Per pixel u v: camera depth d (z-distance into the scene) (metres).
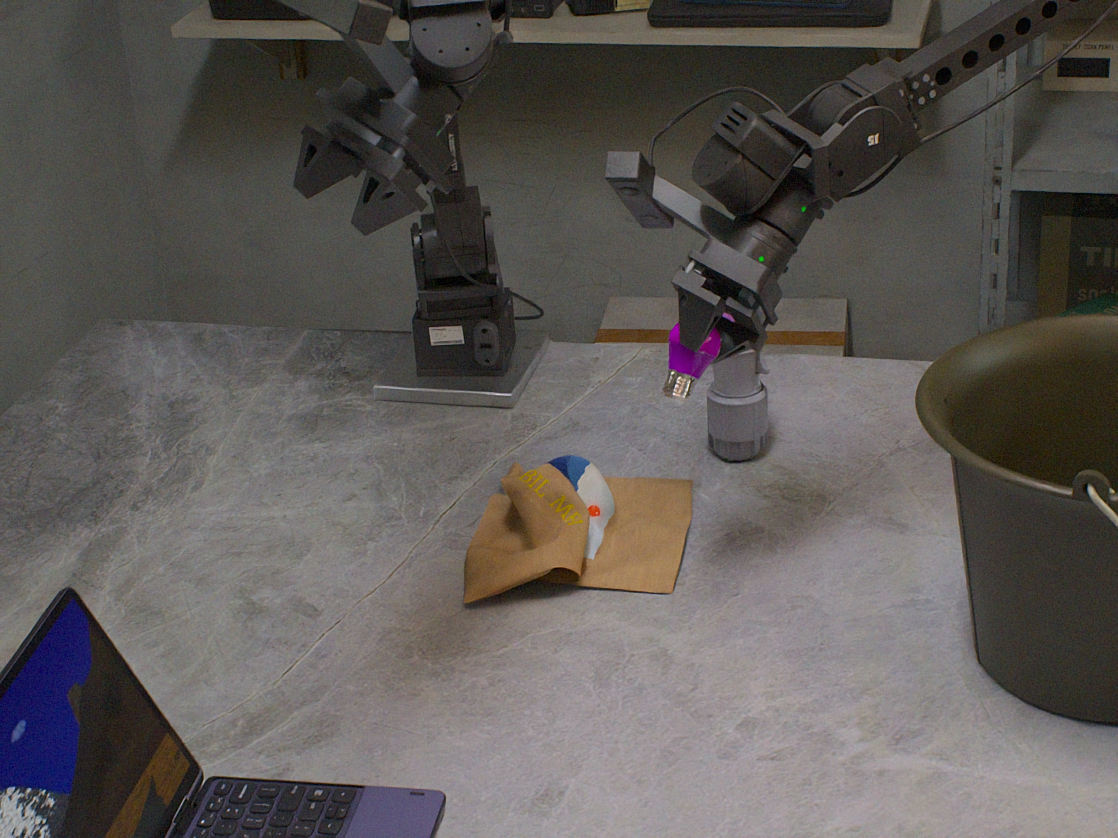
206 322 3.625
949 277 3.235
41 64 3.148
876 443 2.059
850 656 1.731
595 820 1.559
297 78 3.332
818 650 1.742
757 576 1.852
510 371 2.218
